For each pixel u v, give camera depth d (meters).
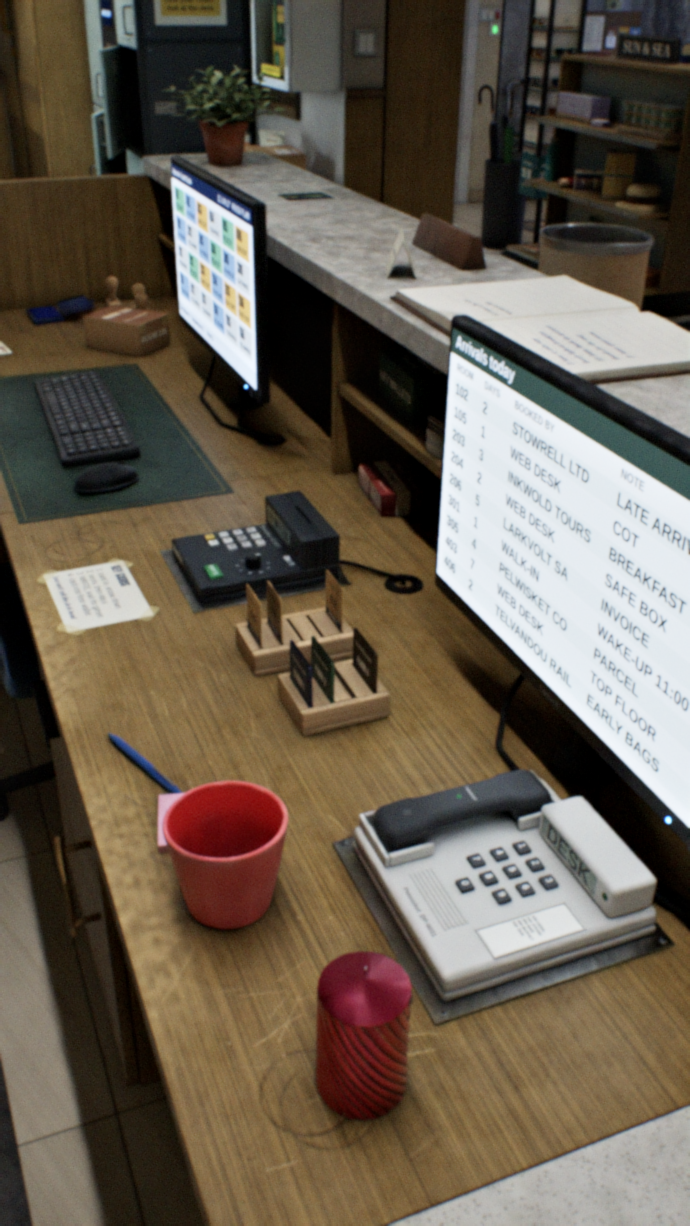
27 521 1.684
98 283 2.777
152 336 2.424
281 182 2.392
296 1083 0.838
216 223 1.913
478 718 1.253
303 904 0.999
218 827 1.012
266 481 1.829
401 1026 0.780
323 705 1.217
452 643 1.393
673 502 0.863
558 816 1.009
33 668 1.877
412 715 1.257
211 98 2.515
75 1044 1.760
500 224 6.870
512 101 6.403
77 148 5.634
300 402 2.167
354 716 1.232
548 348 1.299
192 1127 0.805
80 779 1.149
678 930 0.978
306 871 1.036
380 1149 0.792
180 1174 1.571
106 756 1.184
